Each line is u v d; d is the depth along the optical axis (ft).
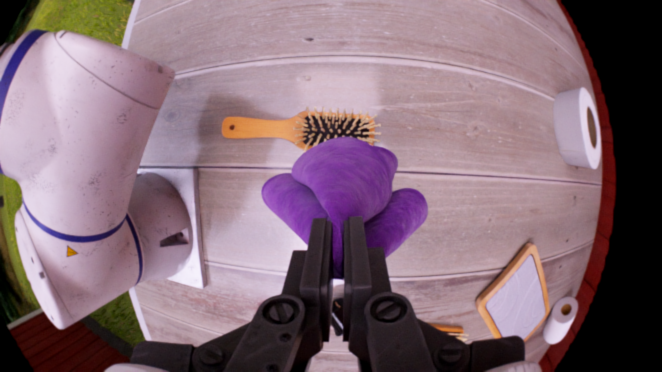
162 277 1.222
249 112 1.229
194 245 1.318
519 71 0.880
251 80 1.210
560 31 0.604
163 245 1.146
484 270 1.054
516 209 0.982
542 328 0.904
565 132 0.718
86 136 0.458
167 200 1.201
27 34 0.220
